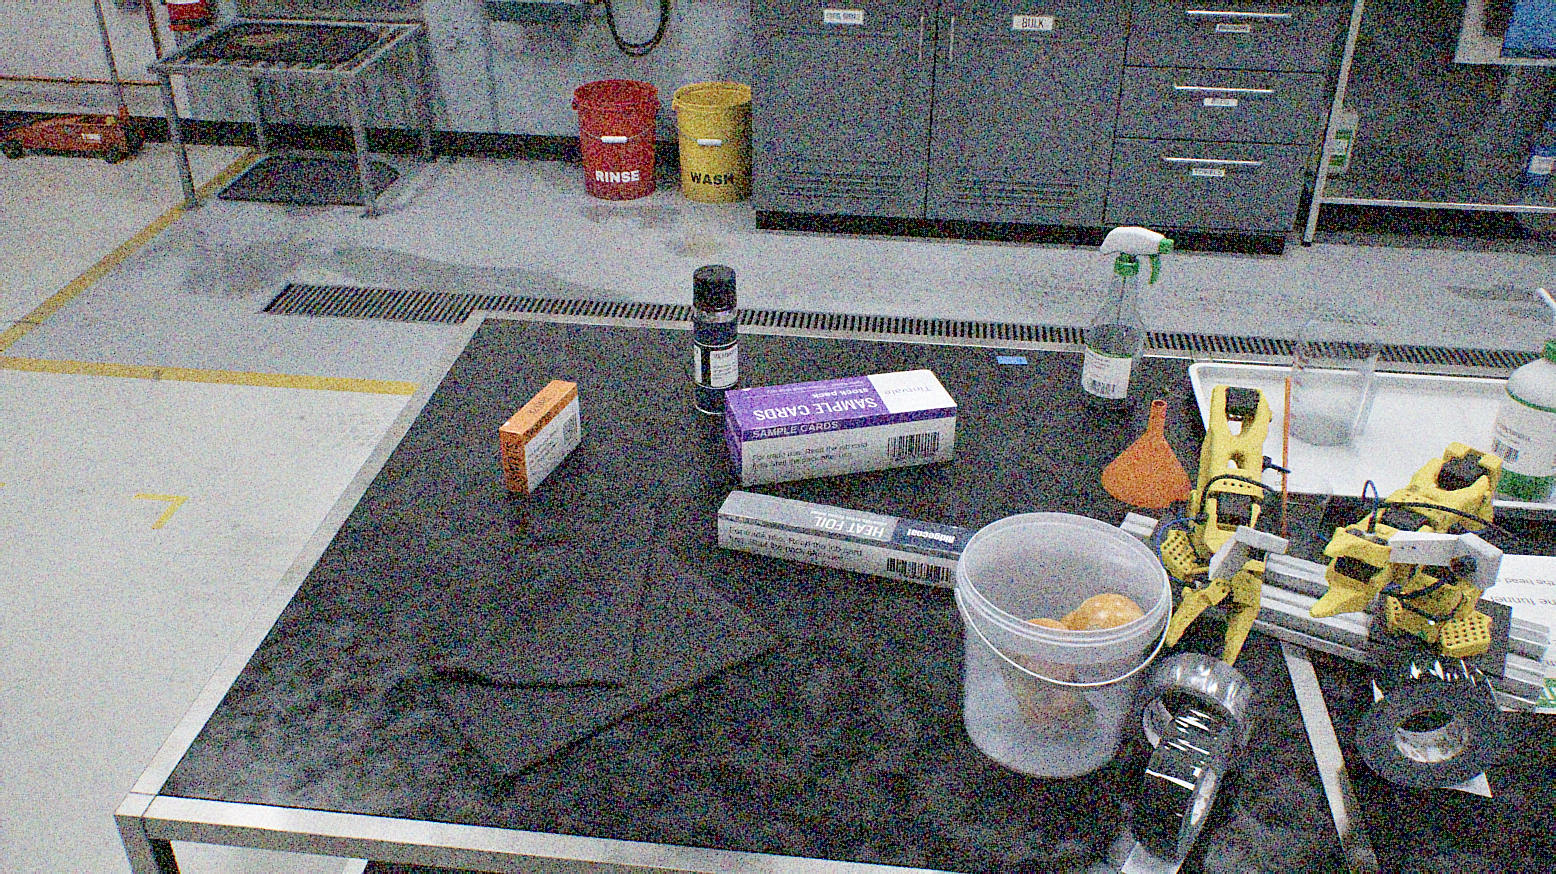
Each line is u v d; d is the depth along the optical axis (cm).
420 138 539.4
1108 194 449.5
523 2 477.9
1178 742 124.3
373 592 164.5
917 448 188.3
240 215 486.4
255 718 145.6
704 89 504.0
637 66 514.4
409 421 199.6
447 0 510.3
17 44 540.0
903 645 156.5
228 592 298.4
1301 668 153.3
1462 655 147.5
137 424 360.3
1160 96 431.4
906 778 138.5
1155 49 424.4
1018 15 423.9
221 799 135.7
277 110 540.7
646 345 220.8
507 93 525.8
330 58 470.7
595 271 446.0
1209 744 123.6
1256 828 132.9
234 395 373.9
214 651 281.3
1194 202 447.4
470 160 536.8
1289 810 135.0
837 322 419.8
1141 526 171.1
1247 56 422.1
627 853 129.9
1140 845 130.4
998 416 201.6
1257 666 153.6
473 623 159.6
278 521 321.9
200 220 482.2
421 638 157.2
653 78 516.0
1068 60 429.2
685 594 163.7
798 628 159.0
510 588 165.3
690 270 447.0
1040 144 443.8
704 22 503.1
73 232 472.4
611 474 187.5
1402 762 136.4
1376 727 134.9
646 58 512.4
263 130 538.6
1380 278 443.8
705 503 181.4
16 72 546.1
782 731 144.3
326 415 364.7
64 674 275.0
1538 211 450.0
